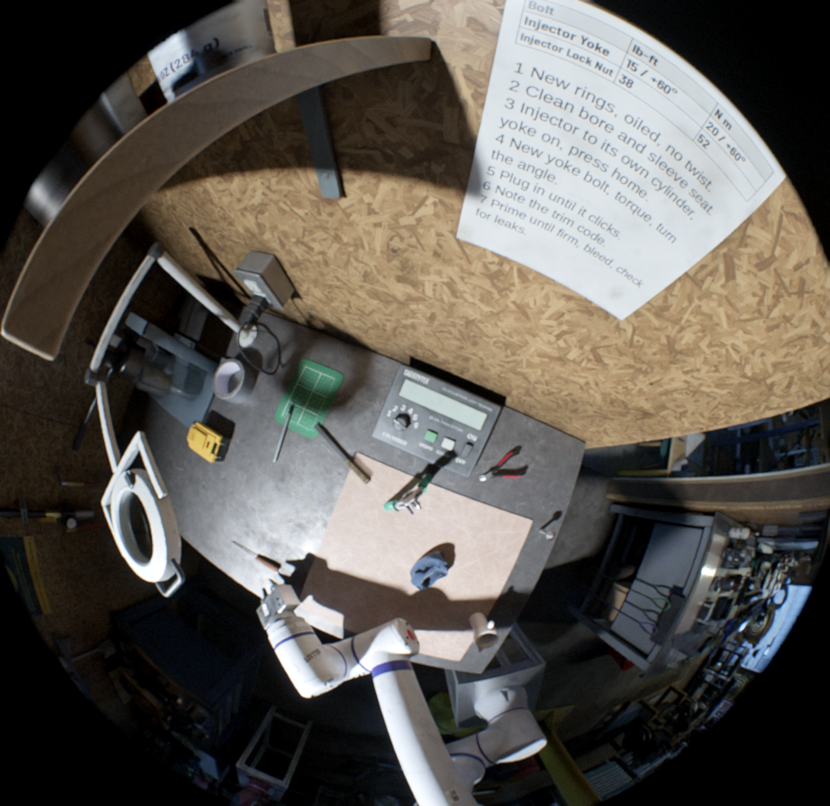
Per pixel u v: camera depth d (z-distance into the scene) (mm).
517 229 188
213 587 1232
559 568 1349
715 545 527
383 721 1019
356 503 576
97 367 224
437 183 175
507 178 144
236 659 929
